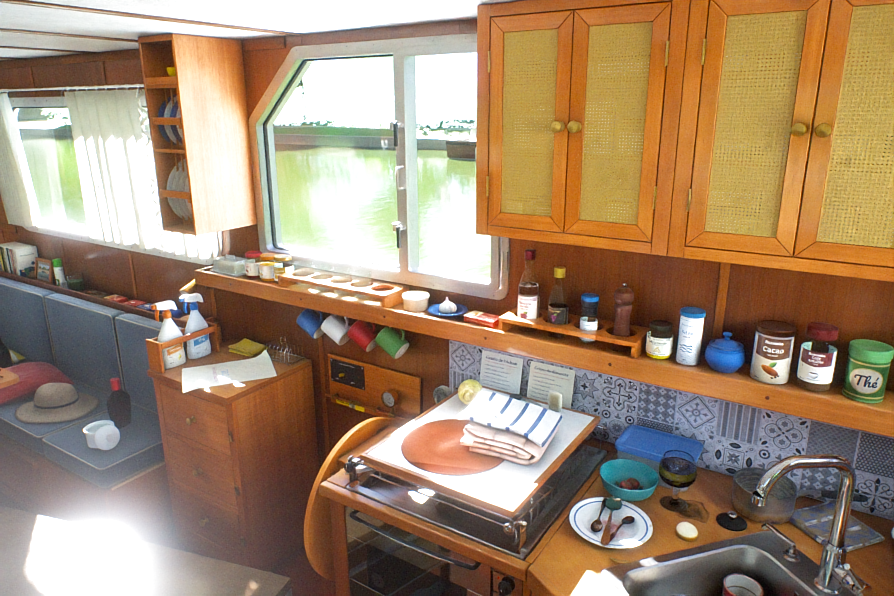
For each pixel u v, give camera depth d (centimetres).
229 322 282.6
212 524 254.4
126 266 317.1
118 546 203.9
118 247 316.1
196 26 198.3
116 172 296.6
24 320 342.8
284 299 235.2
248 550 245.0
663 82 139.2
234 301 277.1
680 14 134.2
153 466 268.4
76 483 262.5
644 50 140.4
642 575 141.2
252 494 242.4
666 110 140.2
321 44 217.4
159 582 188.3
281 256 242.4
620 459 173.8
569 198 157.3
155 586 186.8
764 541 149.4
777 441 167.4
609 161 150.5
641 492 160.1
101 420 270.1
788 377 155.0
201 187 232.7
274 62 231.5
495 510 146.3
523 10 152.3
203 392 232.1
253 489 242.5
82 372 320.9
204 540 260.8
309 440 264.9
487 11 157.2
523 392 206.9
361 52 209.1
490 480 155.6
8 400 298.5
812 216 129.9
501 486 153.1
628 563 142.3
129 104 273.9
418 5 159.5
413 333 226.3
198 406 239.7
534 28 151.9
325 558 188.5
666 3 135.1
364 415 249.9
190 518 262.7
